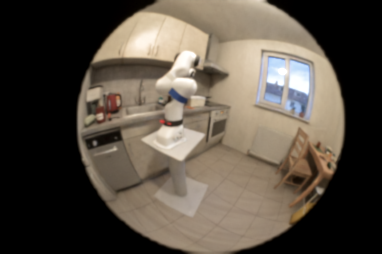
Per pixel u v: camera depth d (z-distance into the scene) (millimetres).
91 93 266
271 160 1385
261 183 1066
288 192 765
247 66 1452
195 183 1037
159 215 482
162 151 435
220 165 1456
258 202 752
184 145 528
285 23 333
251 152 1635
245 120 1720
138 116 644
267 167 1411
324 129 688
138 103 967
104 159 371
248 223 479
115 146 479
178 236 290
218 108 1519
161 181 947
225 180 1153
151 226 294
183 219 524
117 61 468
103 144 372
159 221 406
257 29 812
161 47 719
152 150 837
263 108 1457
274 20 408
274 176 1168
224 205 759
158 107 1073
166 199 709
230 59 1619
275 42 937
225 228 453
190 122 1180
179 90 446
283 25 406
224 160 1591
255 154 1586
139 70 853
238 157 1703
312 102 858
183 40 870
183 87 442
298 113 1113
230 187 1031
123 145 552
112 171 434
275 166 1417
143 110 1021
